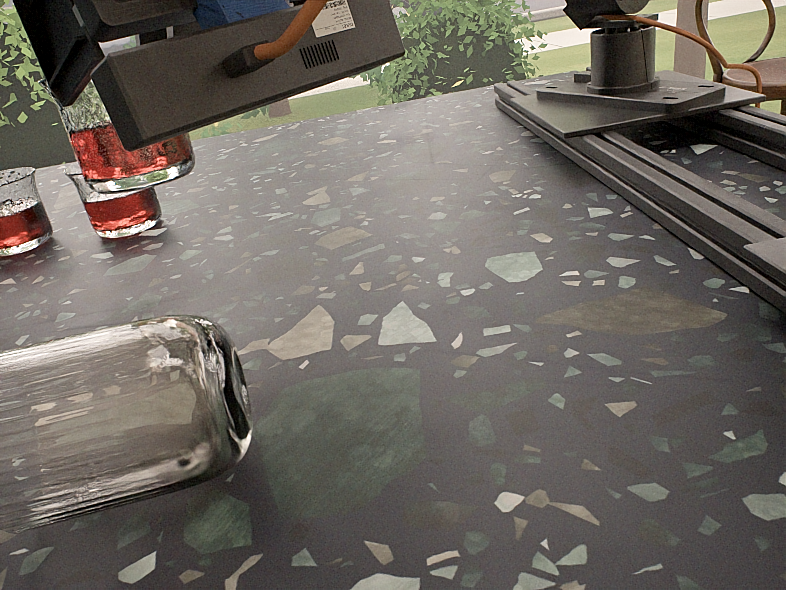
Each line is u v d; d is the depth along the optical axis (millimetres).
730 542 222
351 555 243
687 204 415
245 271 507
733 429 270
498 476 267
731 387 293
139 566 255
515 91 809
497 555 232
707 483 246
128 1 236
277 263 511
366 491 271
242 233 588
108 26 233
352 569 237
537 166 626
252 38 240
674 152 598
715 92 594
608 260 425
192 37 226
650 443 270
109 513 284
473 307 397
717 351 319
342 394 337
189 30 376
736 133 575
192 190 751
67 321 476
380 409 320
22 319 492
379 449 294
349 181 682
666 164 481
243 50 220
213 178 785
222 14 239
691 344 327
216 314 446
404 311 407
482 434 292
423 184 632
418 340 373
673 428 276
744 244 360
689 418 280
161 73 220
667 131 660
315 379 354
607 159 532
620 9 590
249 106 241
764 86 1865
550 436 283
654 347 330
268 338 404
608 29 634
